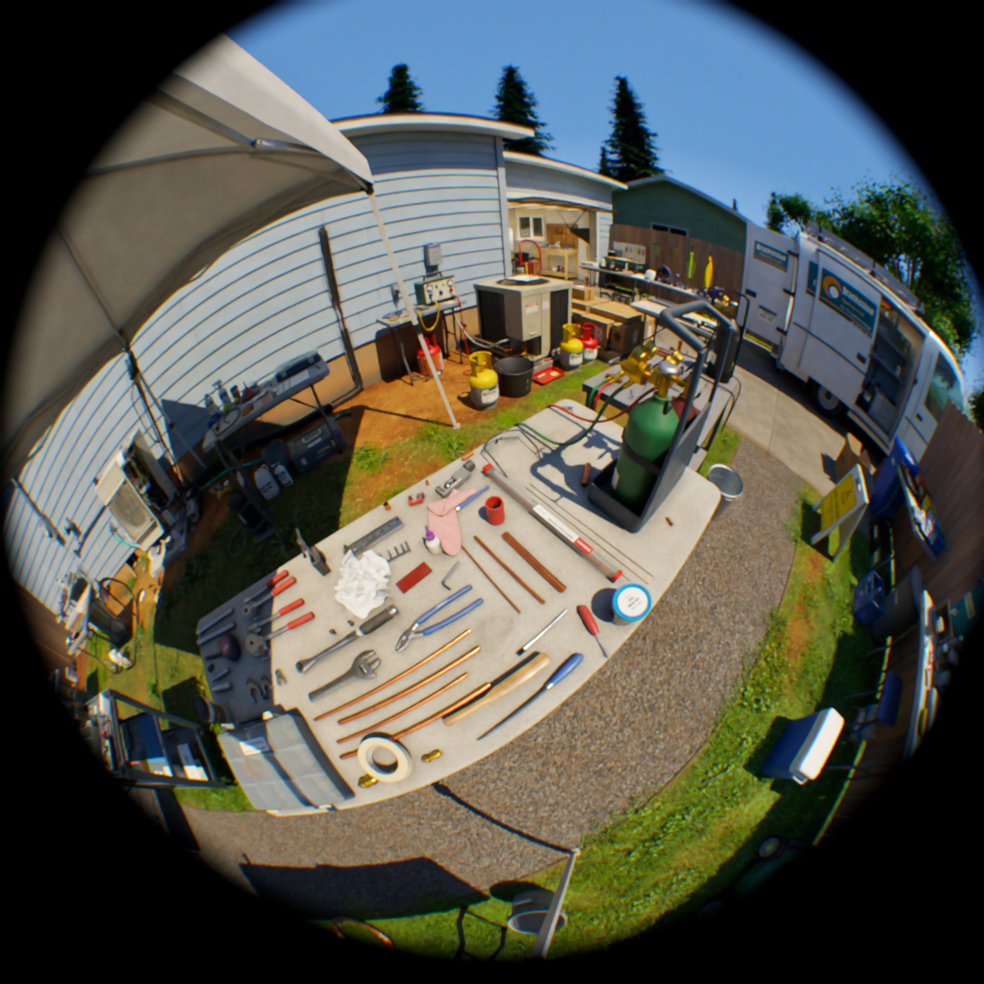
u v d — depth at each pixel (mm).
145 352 911
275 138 274
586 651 542
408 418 2535
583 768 666
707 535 1478
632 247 5412
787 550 1245
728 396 1147
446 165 2035
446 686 491
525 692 483
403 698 467
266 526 1655
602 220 5267
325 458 2202
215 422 1459
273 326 1994
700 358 402
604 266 4604
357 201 1805
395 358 3154
